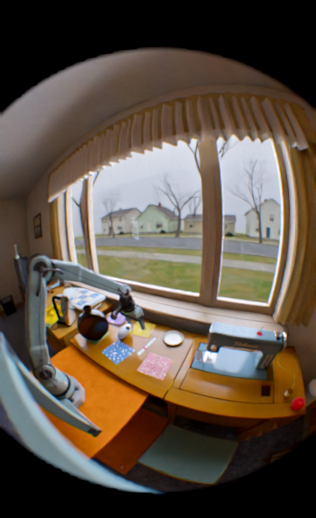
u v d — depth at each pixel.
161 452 0.254
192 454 0.227
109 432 0.242
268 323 0.628
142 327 0.638
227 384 0.418
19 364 0.101
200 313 0.813
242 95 0.233
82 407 0.322
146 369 0.537
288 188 0.462
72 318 0.783
